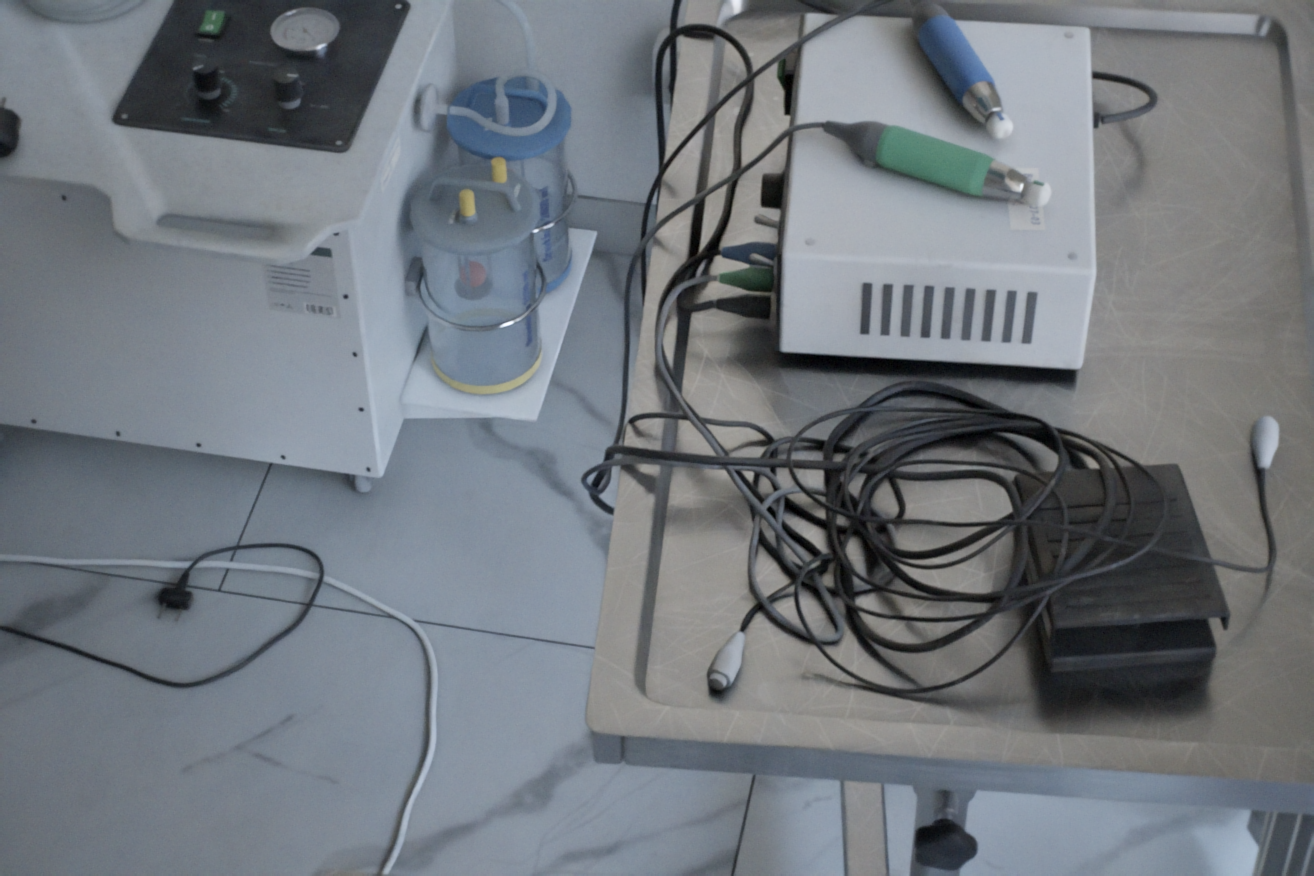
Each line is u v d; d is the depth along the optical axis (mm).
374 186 2615
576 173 3118
